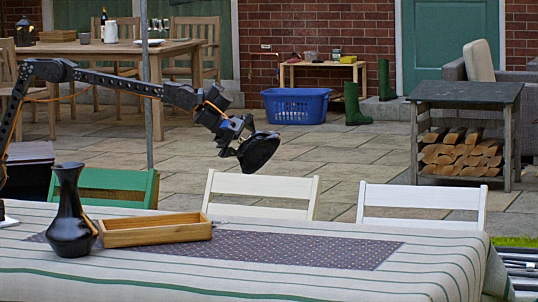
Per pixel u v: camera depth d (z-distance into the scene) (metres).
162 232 3.364
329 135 9.665
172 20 10.945
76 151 9.290
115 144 9.547
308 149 9.078
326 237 3.401
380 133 9.687
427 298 2.809
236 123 3.358
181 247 3.338
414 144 7.551
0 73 9.393
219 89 3.416
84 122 10.744
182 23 10.911
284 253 3.245
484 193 3.833
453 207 3.853
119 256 3.263
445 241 3.313
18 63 12.064
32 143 5.880
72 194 3.241
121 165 8.659
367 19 10.679
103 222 3.463
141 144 9.510
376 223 3.915
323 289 2.891
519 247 5.840
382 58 10.690
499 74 8.869
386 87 10.373
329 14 10.807
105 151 9.251
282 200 7.377
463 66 8.432
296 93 10.515
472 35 10.380
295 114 10.322
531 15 10.110
